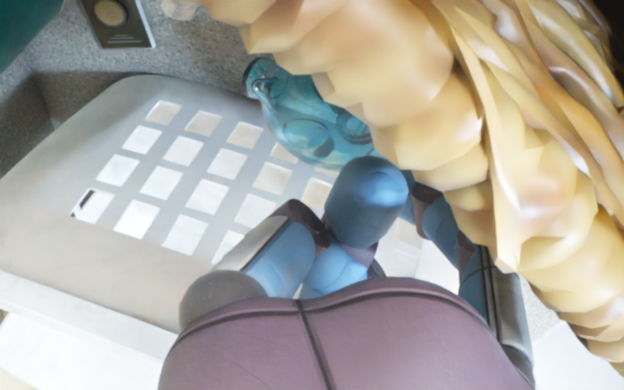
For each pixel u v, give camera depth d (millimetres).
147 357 275
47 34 374
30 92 442
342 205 140
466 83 57
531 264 76
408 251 344
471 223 76
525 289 494
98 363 623
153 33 351
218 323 93
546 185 65
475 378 81
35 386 603
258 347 87
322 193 483
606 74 95
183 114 374
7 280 280
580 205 67
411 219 178
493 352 86
